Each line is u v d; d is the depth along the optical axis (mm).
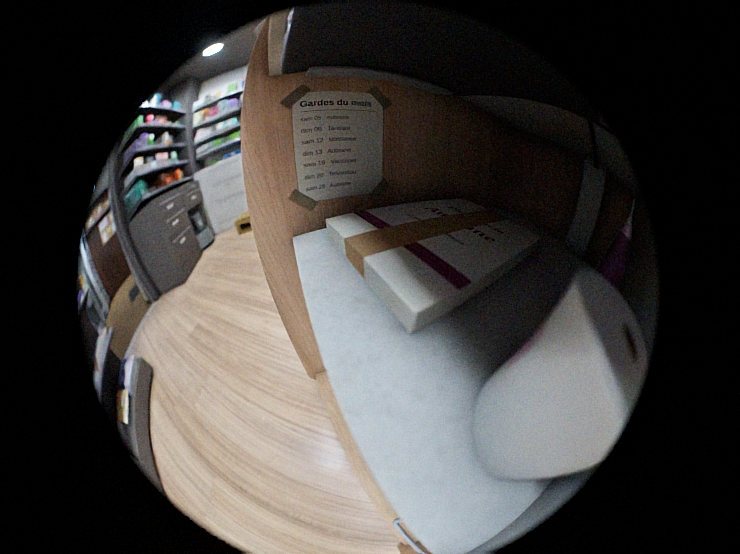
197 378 490
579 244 192
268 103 106
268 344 658
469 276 123
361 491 281
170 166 673
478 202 333
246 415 431
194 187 1176
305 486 279
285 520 155
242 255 1222
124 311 709
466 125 203
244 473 262
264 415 444
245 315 771
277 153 155
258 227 201
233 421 401
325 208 227
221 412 414
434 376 93
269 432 402
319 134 160
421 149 218
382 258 142
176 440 230
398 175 235
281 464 325
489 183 310
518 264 173
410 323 111
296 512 194
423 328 118
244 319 752
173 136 584
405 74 75
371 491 239
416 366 99
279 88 97
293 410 472
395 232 175
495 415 52
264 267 239
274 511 175
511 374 56
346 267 172
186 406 376
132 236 481
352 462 303
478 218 217
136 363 308
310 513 201
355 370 99
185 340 624
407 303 107
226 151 1374
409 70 67
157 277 818
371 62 57
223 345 635
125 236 400
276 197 189
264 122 122
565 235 241
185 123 591
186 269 1039
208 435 325
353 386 91
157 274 807
